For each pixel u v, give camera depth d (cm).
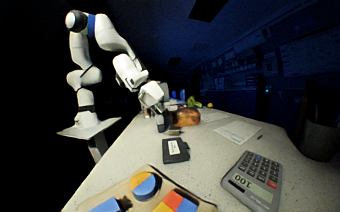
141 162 19.2
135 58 37.7
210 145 23.1
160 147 26.3
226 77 251.2
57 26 55.8
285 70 68.3
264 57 106.4
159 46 240.0
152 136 34.8
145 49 248.0
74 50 24.9
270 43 82.6
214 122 40.8
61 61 150.1
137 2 79.8
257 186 5.4
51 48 86.8
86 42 28.3
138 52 260.7
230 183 8.2
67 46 112.1
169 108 76.2
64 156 69.9
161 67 475.8
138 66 39.2
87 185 9.0
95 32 22.1
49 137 106.8
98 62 257.2
